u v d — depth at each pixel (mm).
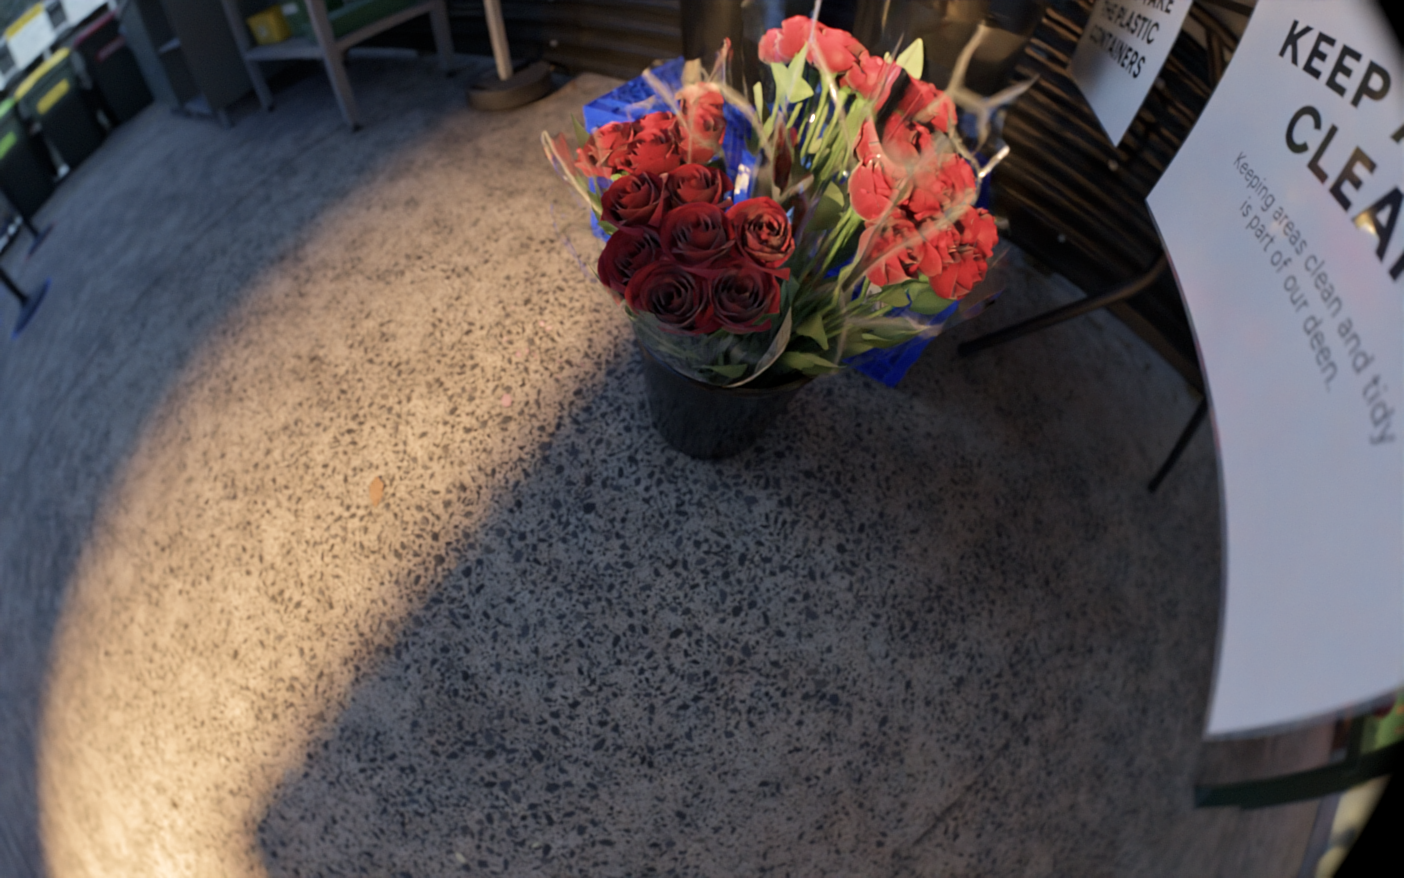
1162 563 532
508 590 548
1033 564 558
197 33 908
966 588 548
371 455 630
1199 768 285
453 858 365
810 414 683
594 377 706
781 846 388
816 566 571
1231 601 57
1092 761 377
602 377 706
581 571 564
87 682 350
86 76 1512
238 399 667
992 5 260
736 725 472
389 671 483
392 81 1335
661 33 1526
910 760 433
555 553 574
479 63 1365
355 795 390
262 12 1022
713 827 405
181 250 899
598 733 465
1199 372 420
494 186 948
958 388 716
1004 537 583
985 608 531
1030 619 515
